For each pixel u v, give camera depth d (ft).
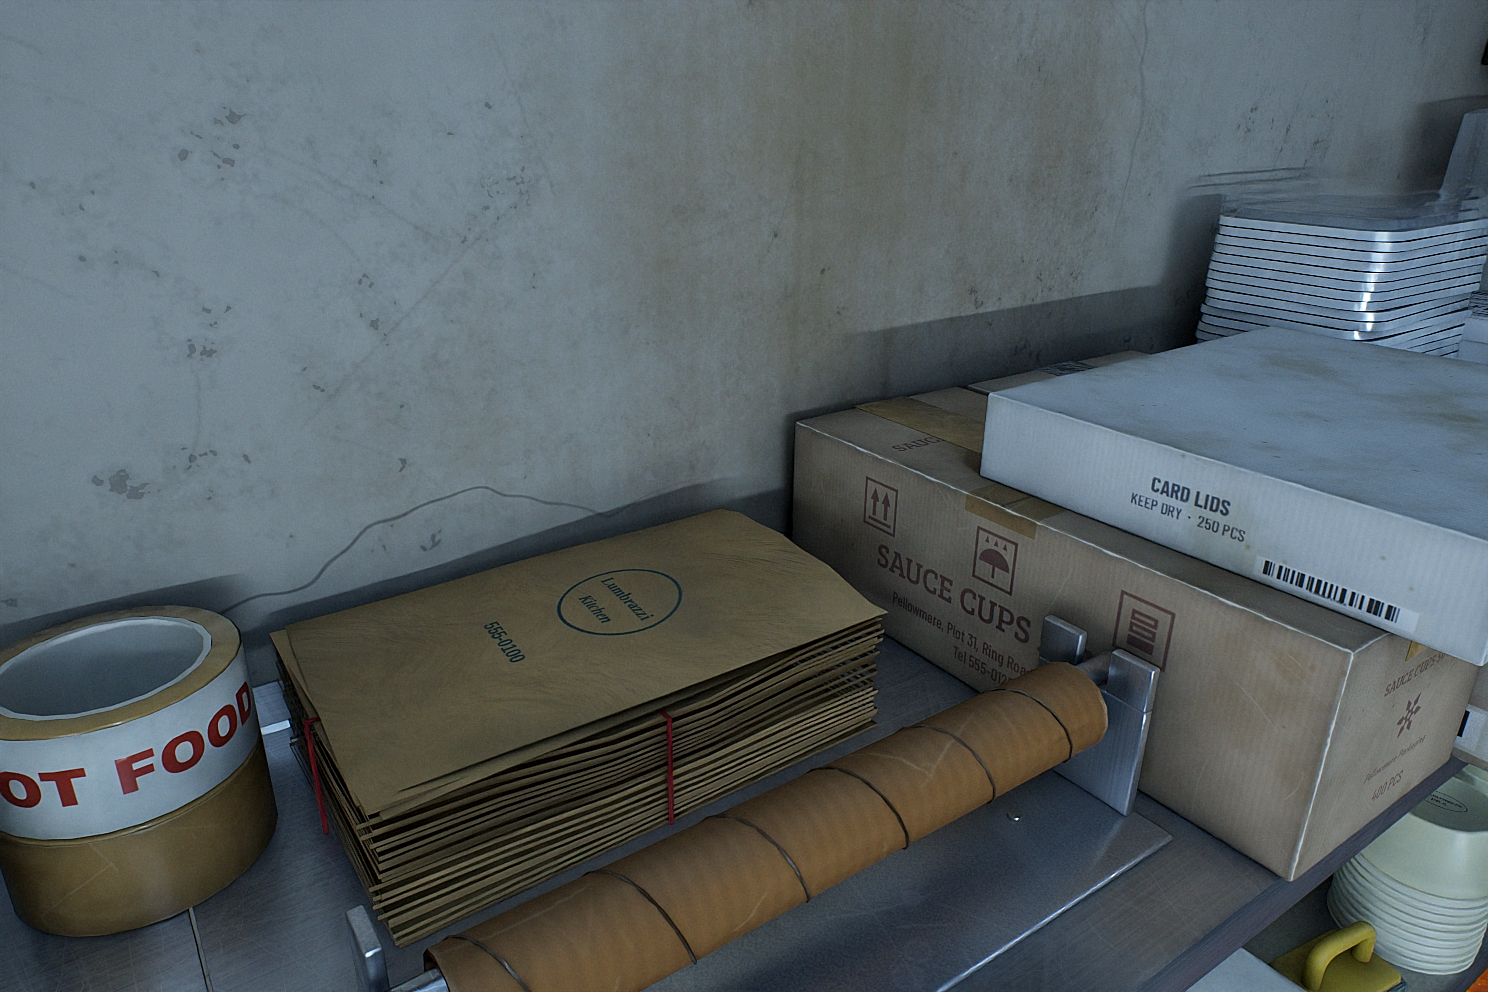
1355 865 2.508
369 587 1.798
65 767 1.248
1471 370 1.970
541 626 1.623
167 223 1.447
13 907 1.372
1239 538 1.479
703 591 1.688
